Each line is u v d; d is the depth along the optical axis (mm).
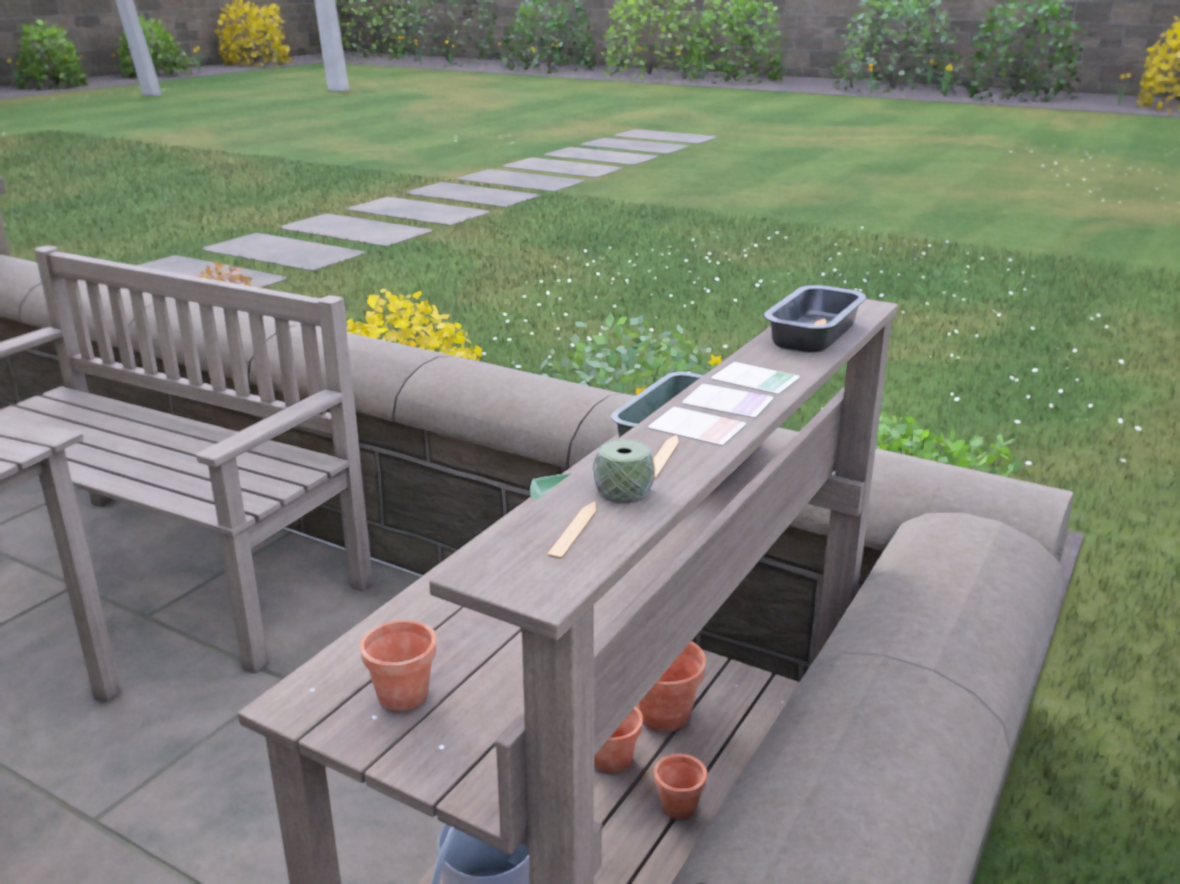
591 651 1102
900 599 1950
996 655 1826
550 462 2739
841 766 1537
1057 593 2118
